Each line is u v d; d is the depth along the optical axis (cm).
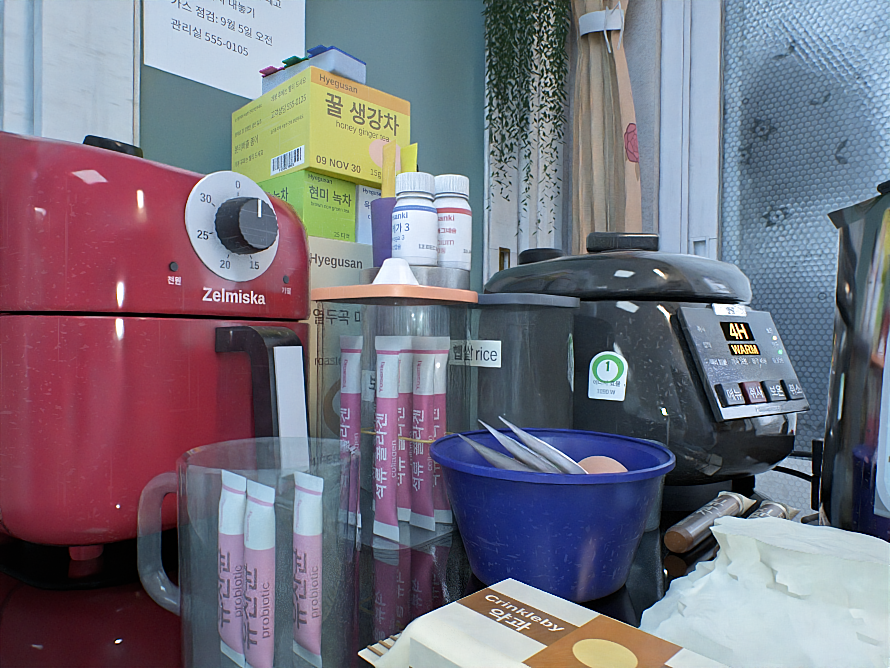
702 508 47.3
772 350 60.8
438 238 59.5
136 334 38.4
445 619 22.2
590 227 114.2
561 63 104.2
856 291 32.4
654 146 114.3
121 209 38.0
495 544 34.0
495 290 70.3
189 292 41.1
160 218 39.5
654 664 19.4
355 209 65.3
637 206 107.9
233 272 44.0
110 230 37.5
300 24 81.4
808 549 22.4
